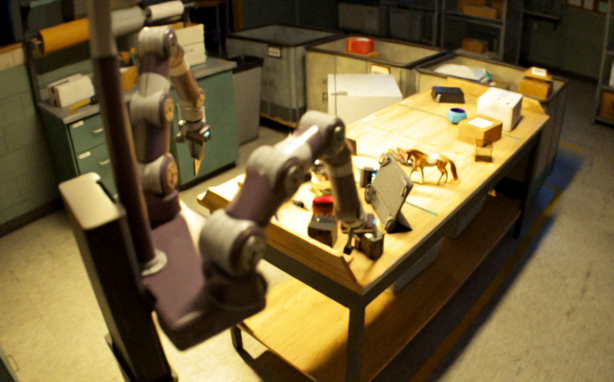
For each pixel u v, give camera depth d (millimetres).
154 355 967
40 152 3187
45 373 2036
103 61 761
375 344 1974
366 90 2949
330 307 2192
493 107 2338
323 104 3930
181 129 1363
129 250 845
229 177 3824
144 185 1106
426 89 3211
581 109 5181
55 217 3345
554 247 2845
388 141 2249
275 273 2768
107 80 779
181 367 2141
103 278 832
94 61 761
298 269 1613
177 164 3469
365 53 3905
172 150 3441
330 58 3696
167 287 937
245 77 4063
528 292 2497
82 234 804
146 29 1087
